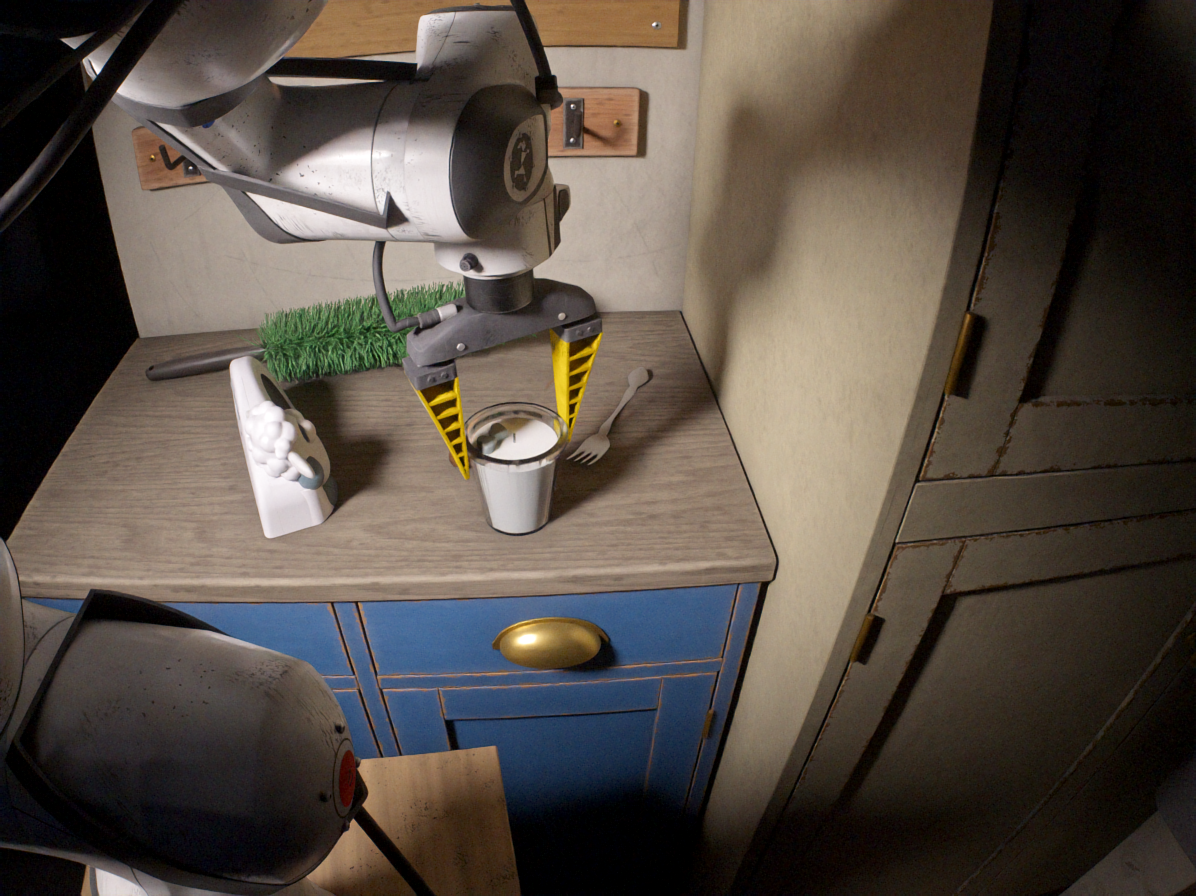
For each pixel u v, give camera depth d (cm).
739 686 81.5
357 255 96.0
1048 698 67.9
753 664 76.2
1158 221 37.2
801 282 59.4
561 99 47.2
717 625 72.8
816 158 54.0
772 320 67.2
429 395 59.3
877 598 52.8
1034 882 109.7
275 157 39.3
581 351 63.5
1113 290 39.9
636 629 72.0
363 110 38.8
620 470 77.0
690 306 99.4
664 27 80.6
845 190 49.5
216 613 66.5
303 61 38.7
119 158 83.5
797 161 57.9
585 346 64.0
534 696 77.1
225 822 23.5
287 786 24.8
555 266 99.7
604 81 85.8
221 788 23.6
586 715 81.3
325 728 27.5
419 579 65.0
